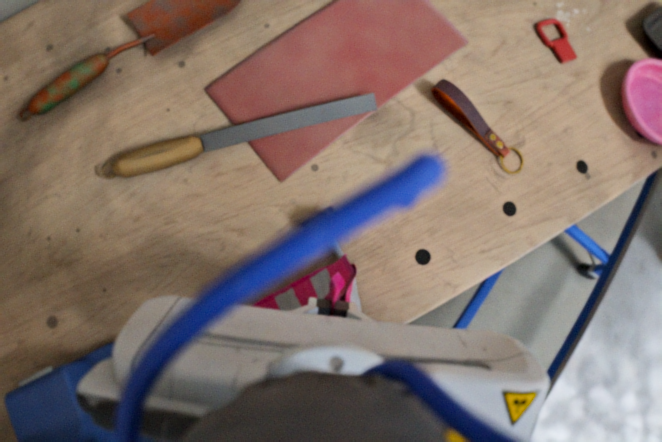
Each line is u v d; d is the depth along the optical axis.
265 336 0.192
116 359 0.160
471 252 0.466
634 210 0.651
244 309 0.218
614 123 0.501
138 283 0.448
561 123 0.497
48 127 0.474
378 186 0.069
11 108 0.477
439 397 0.089
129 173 0.449
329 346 0.162
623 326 0.583
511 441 0.066
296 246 0.072
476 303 1.150
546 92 0.504
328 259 0.460
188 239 0.458
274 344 0.189
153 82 0.488
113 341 0.436
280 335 0.195
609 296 0.590
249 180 0.471
